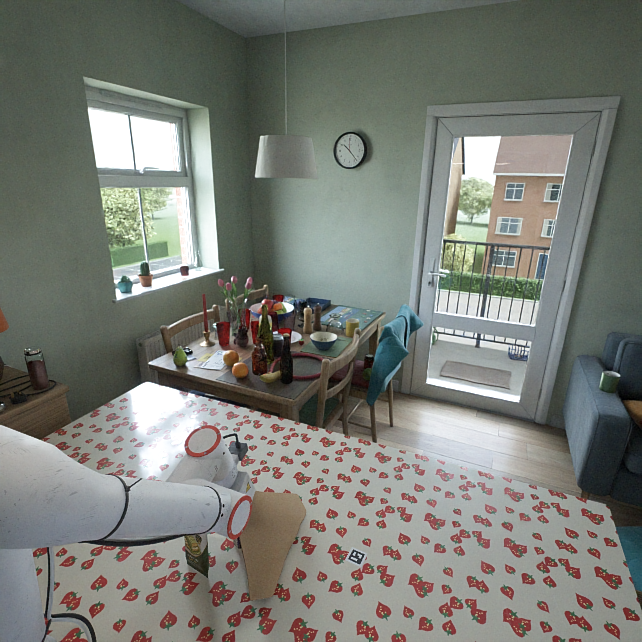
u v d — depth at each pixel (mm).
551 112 2400
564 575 1028
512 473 2430
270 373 1911
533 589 990
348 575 1015
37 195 1872
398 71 2670
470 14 2423
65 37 1879
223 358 1994
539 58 2350
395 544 1105
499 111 2495
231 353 1990
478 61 2474
